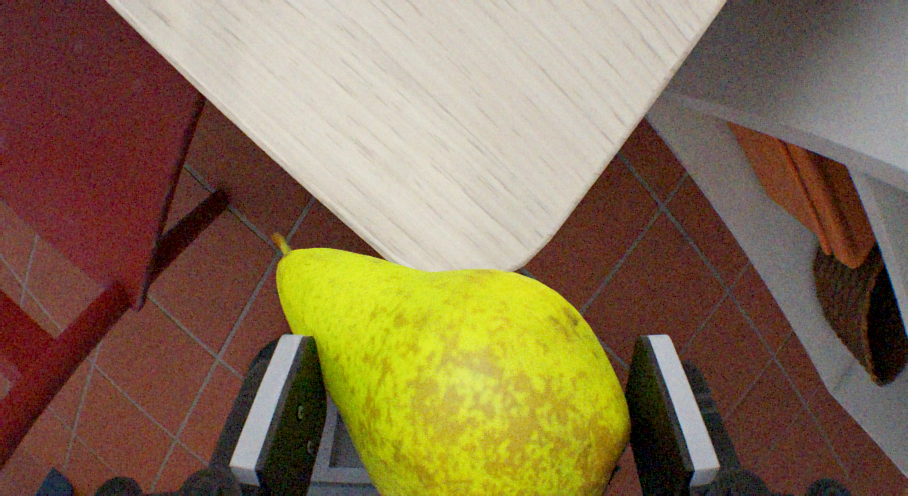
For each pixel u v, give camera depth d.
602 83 0.161
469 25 0.153
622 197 0.726
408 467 0.092
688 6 0.155
